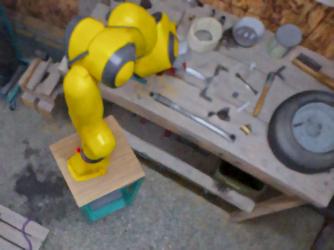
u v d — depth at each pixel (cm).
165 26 75.6
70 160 126.4
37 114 211.6
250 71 105.8
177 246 193.3
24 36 192.6
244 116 106.0
